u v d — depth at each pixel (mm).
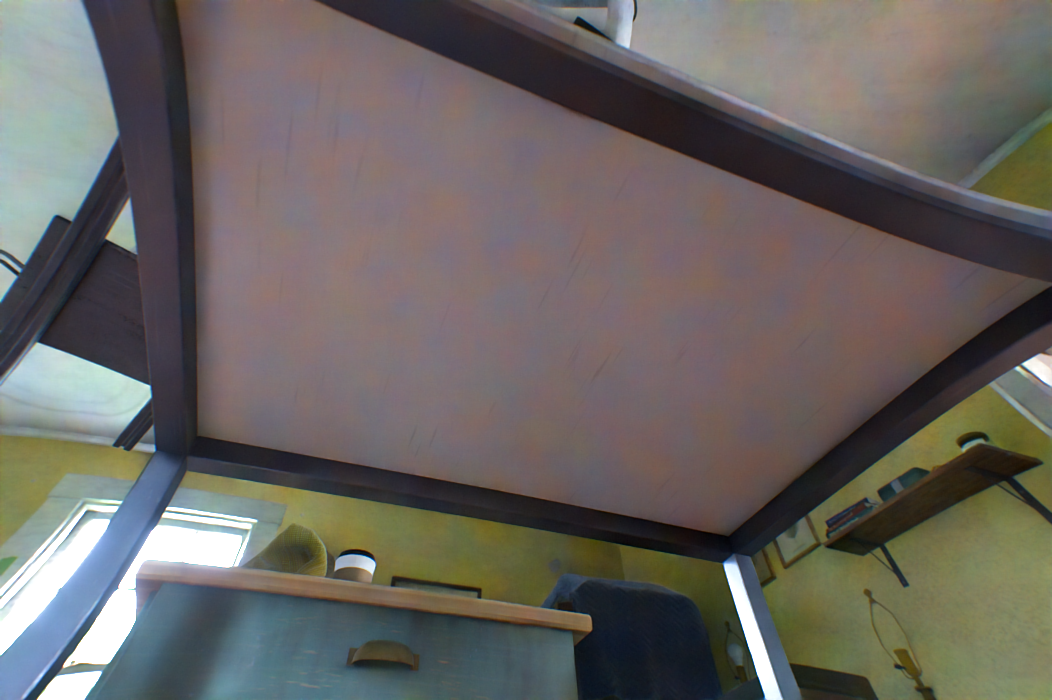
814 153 469
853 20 1864
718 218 520
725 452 763
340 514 3292
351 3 370
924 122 2095
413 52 419
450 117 450
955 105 2066
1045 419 1802
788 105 2023
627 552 3798
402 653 728
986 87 2040
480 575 3359
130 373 680
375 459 748
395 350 617
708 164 452
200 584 714
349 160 472
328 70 425
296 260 536
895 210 486
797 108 2032
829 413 714
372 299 569
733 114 457
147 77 399
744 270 561
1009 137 2162
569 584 2655
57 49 1881
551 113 451
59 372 2777
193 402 645
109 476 2981
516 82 404
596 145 469
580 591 2487
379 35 411
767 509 847
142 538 608
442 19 377
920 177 503
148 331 547
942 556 1956
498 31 382
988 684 1815
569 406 690
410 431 712
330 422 695
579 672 2238
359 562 910
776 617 2510
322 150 465
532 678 789
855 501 2290
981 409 1961
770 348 634
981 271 574
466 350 620
